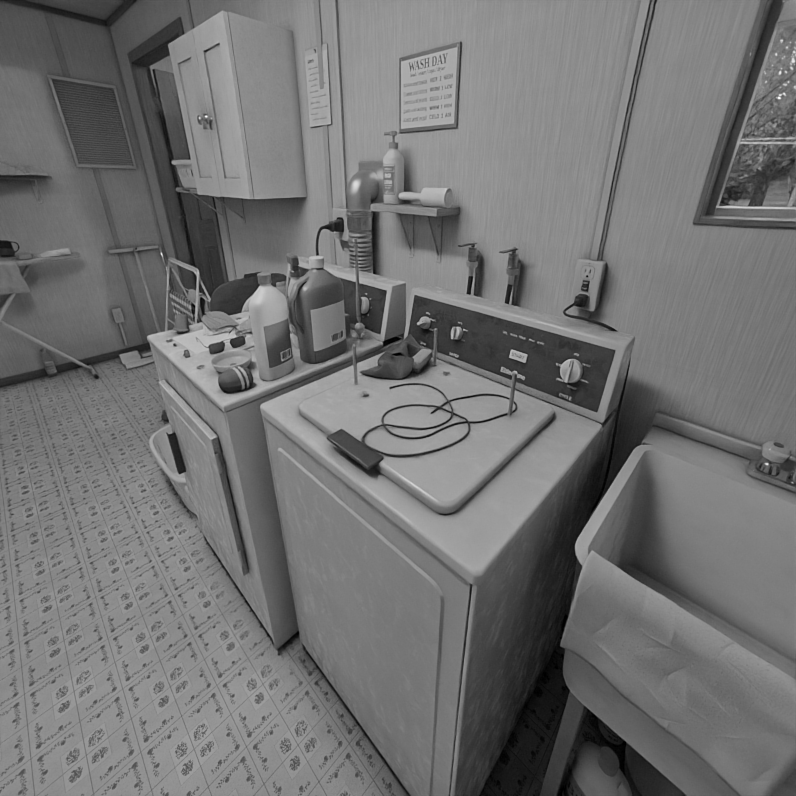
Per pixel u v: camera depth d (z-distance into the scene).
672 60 0.833
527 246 1.172
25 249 3.051
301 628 1.319
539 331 1.008
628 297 1.017
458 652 0.670
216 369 1.120
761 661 0.532
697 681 0.576
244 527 1.196
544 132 1.047
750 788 0.557
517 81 1.059
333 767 1.139
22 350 3.193
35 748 1.187
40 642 1.447
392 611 0.795
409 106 1.316
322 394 0.991
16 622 1.512
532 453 0.820
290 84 1.672
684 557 0.965
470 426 0.868
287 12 1.615
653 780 1.122
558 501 0.803
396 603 0.772
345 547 0.867
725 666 0.538
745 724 0.541
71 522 1.938
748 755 0.548
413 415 0.907
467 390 1.012
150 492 2.122
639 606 0.608
